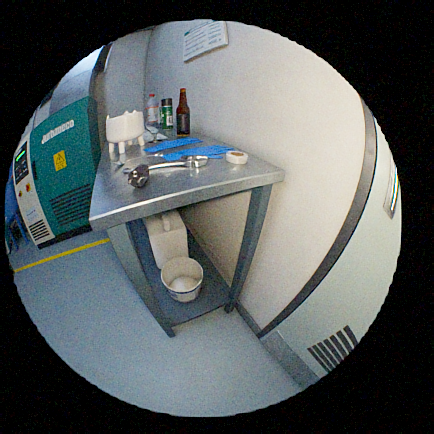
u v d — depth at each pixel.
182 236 0.869
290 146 0.374
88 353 0.546
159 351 0.702
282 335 0.554
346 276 0.277
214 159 0.440
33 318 0.440
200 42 0.413
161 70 0.959
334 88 0.159
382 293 0.126
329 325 0.315
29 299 0.602
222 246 0.911
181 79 0.743
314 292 0.388
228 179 0.342
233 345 0.746
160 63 0.931
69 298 0.856
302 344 0.430
